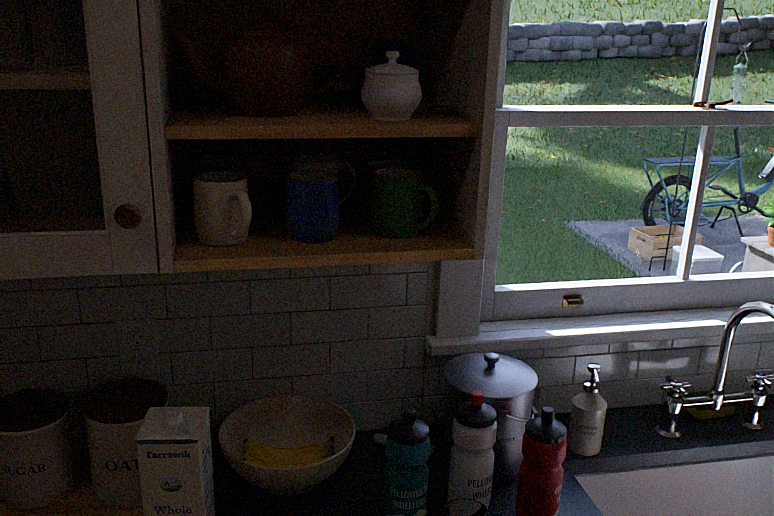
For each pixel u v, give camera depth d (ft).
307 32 4.133
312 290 4.671
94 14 2.952
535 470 4.105
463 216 3.775
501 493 4.498
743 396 5.190
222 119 3.406
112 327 4.487
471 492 4.093
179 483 3.692
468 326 4.945
